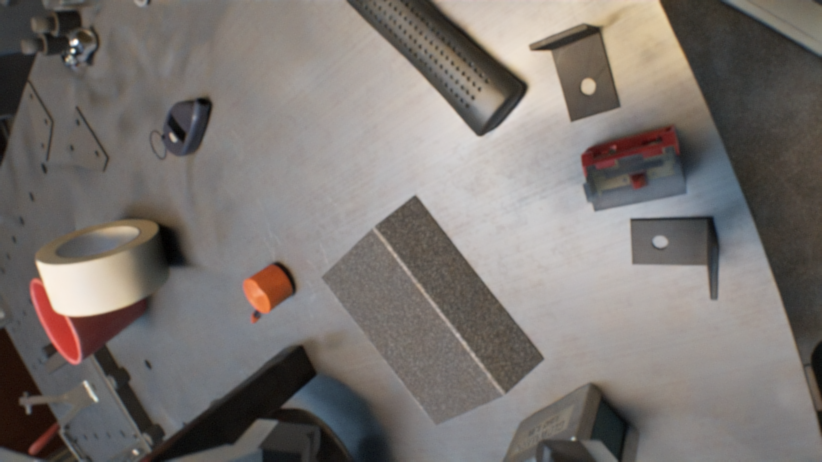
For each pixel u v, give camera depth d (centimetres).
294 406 44.9
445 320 28.6
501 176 26.2
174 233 44.8
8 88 174.9
